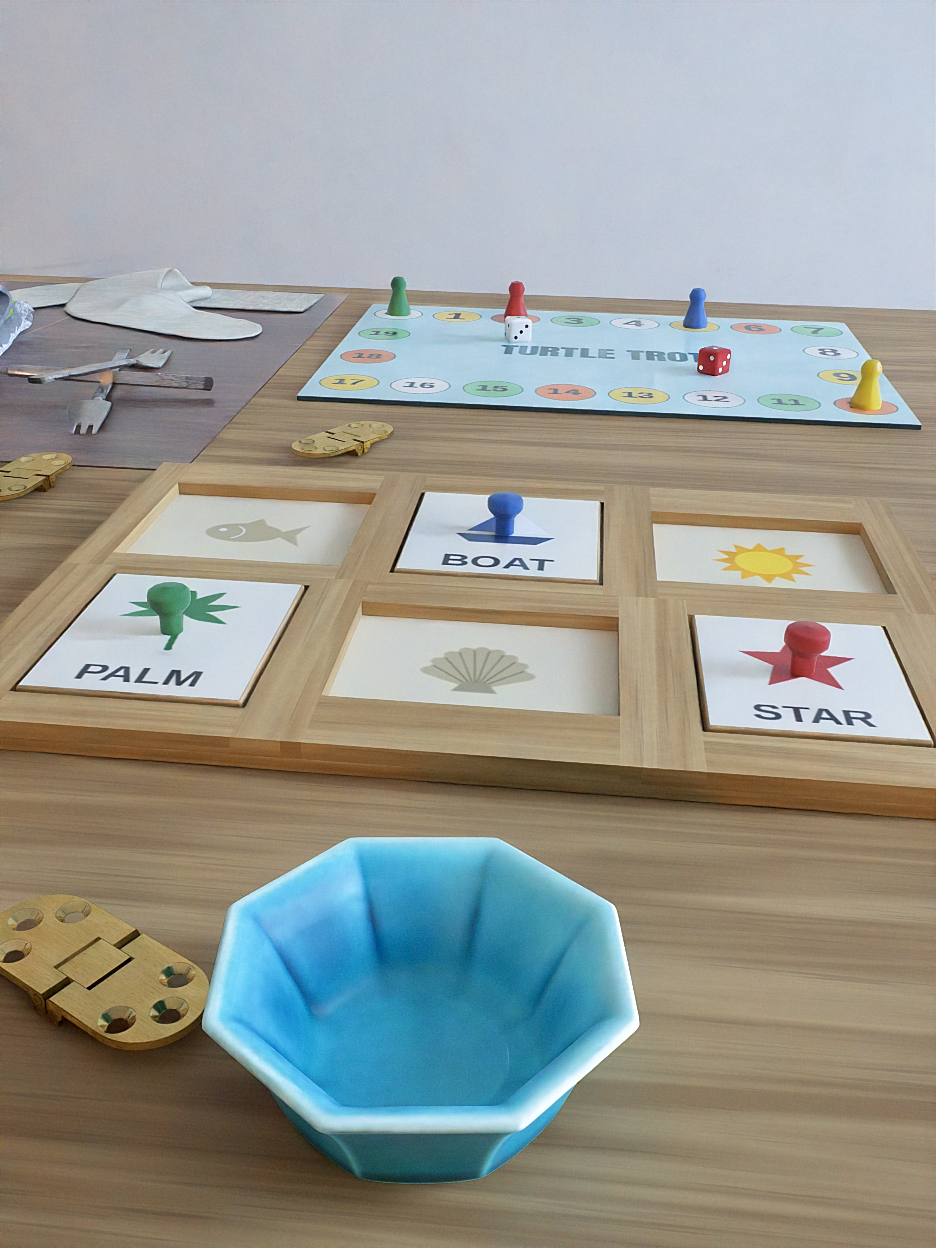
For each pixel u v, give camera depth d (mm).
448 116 2107
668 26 2010
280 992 257
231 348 834
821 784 354
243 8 2067
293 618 442
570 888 270
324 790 364
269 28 2076
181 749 373
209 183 2198
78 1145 249
